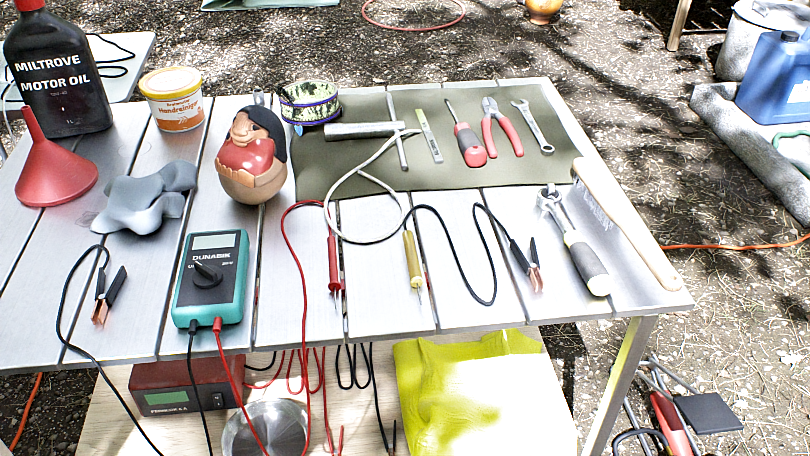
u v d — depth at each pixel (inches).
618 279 29.09
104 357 25.73
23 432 51.49
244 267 28.57
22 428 51.10
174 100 37.71
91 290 28.70
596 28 115.71
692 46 109.71
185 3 127.03
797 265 66.44
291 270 29.68
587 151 37.45
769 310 61.47
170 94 37.22
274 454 40.60
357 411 43.63
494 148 36.74
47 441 50.88
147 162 36.80
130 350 26.00
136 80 64.90
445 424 39.92
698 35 113.38
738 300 62.52
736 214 73.27
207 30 116.43
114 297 28.21
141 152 37.64
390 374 46.05
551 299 28.14
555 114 40.57
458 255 30.43
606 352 57.73
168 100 37.62
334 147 37.73
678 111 91.75
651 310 27.86
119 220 31.07
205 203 33.71
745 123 81.13
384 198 33.97
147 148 37.98
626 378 32.55
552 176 35.28
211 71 103.14
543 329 59.97
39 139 33.07
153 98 37.41
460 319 27.26
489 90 43.23
